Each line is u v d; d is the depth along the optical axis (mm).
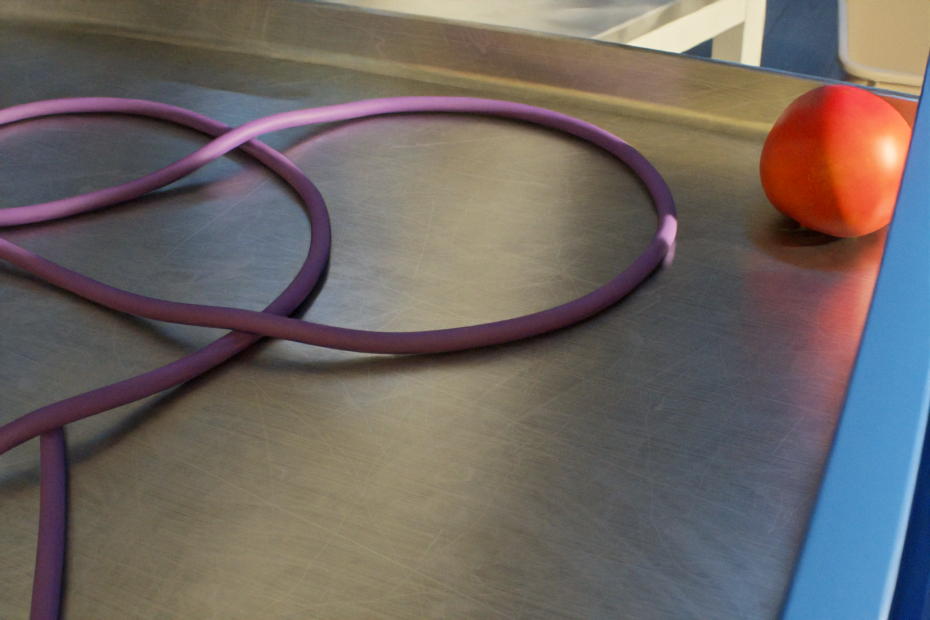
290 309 375
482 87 531
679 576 283
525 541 294
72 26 609
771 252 412
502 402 342
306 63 559
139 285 394
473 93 527
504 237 420
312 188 437
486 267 404
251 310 359
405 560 289
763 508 303
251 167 467
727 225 428
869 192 394
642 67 500
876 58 1902
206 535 295
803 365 356
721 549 291
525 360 359
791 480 312
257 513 302
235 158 474
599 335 370
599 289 379
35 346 364
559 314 369
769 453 322
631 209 438
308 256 398
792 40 3014
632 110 509
